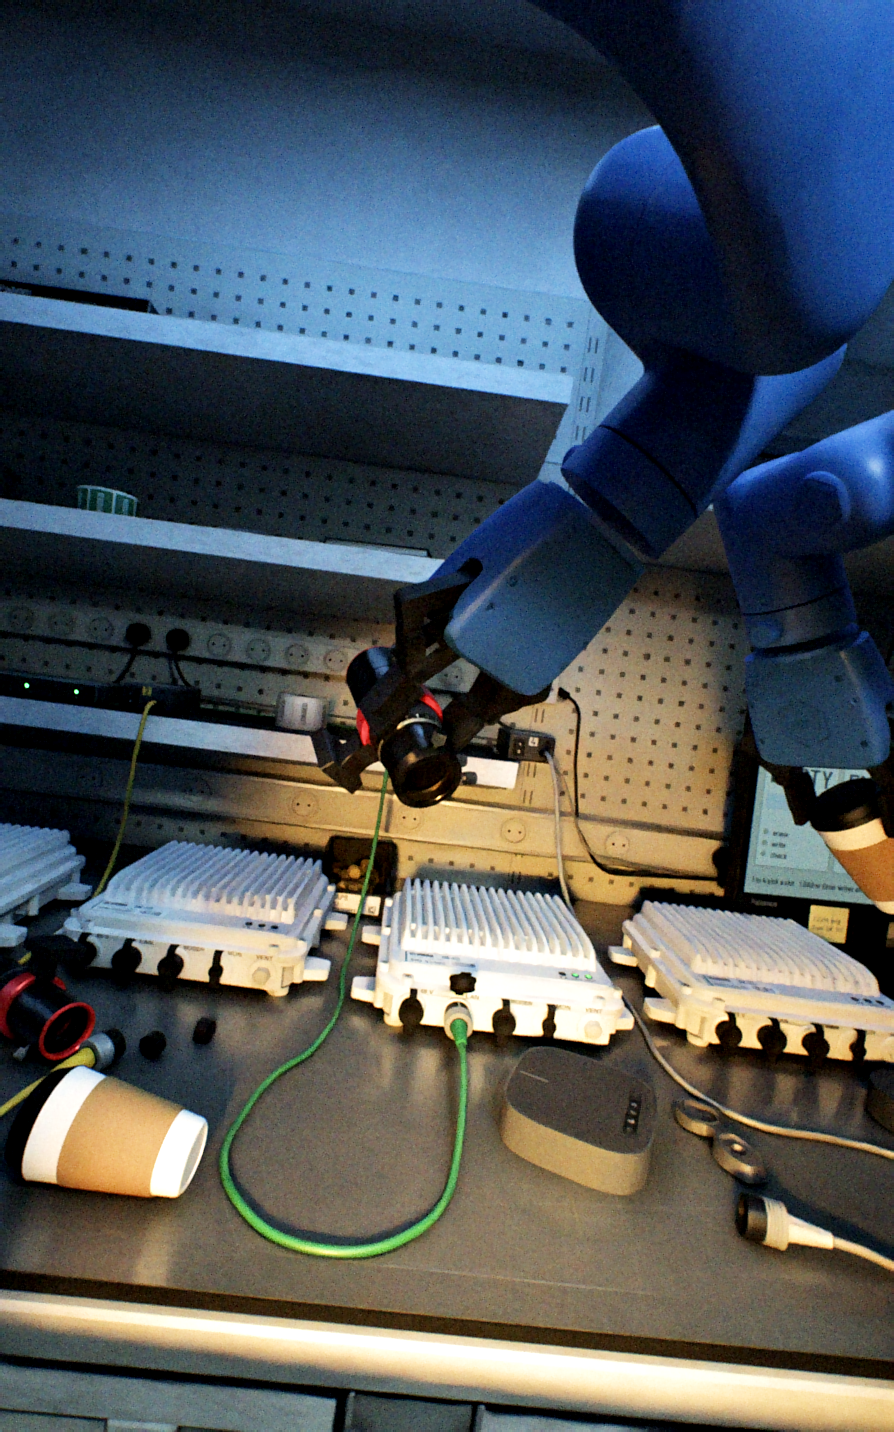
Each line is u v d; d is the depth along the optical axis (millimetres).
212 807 1095
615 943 967
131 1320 340
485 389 870
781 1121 575
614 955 868
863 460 373
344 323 1089
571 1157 469
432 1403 355
